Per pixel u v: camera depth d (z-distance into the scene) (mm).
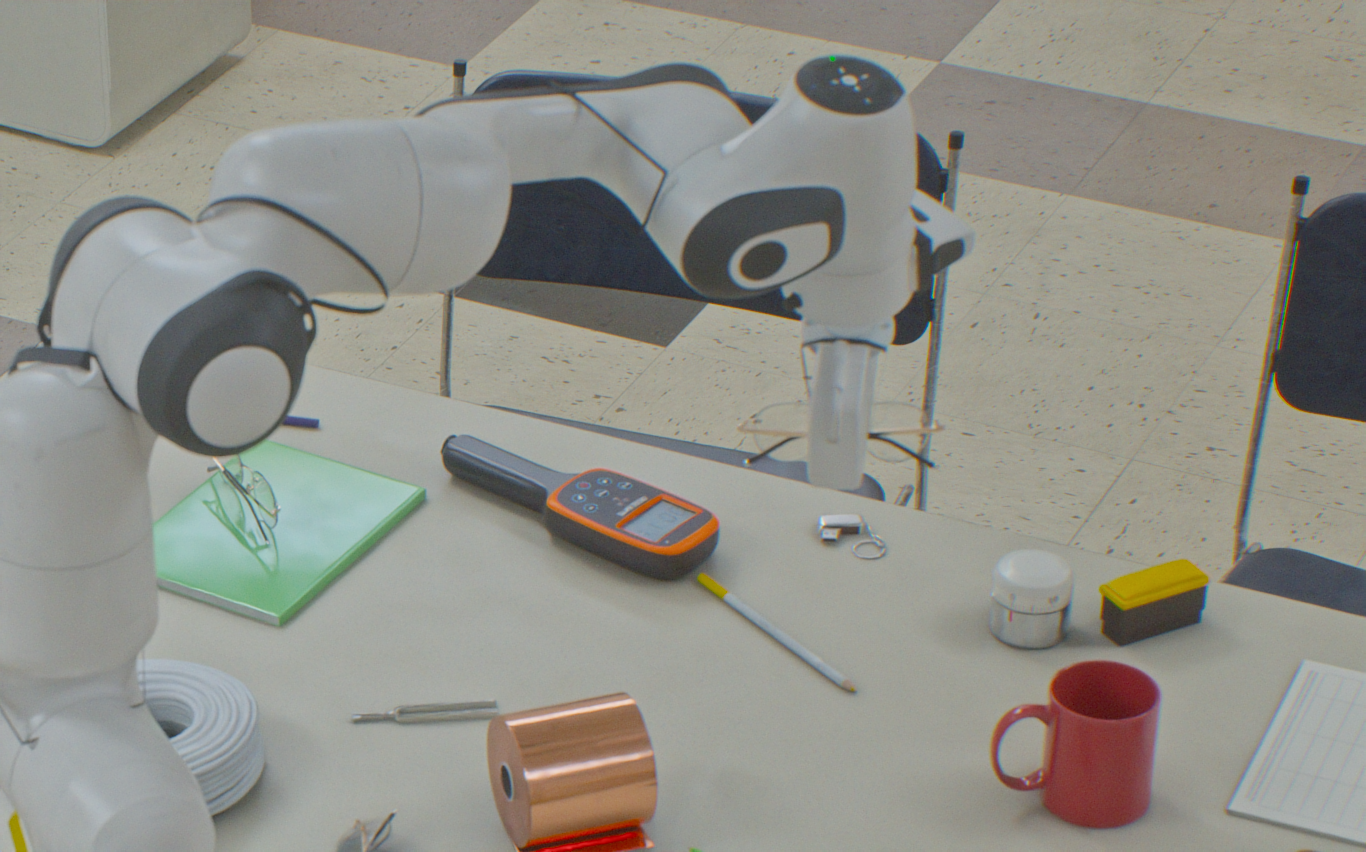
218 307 2386
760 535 3299
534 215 3988
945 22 5784
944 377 4943
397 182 2434
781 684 3118
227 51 5763
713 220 2546
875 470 4771
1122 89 5573
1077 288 5111
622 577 3258
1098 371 4934
